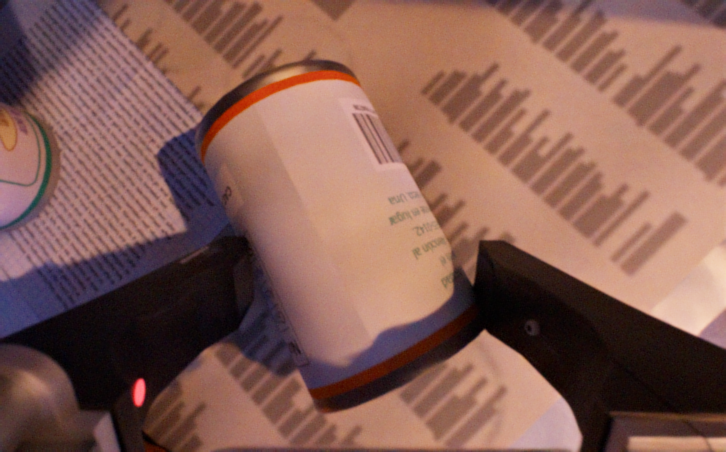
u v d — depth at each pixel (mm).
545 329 105
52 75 231
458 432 177
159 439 199
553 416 173
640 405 65
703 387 69
